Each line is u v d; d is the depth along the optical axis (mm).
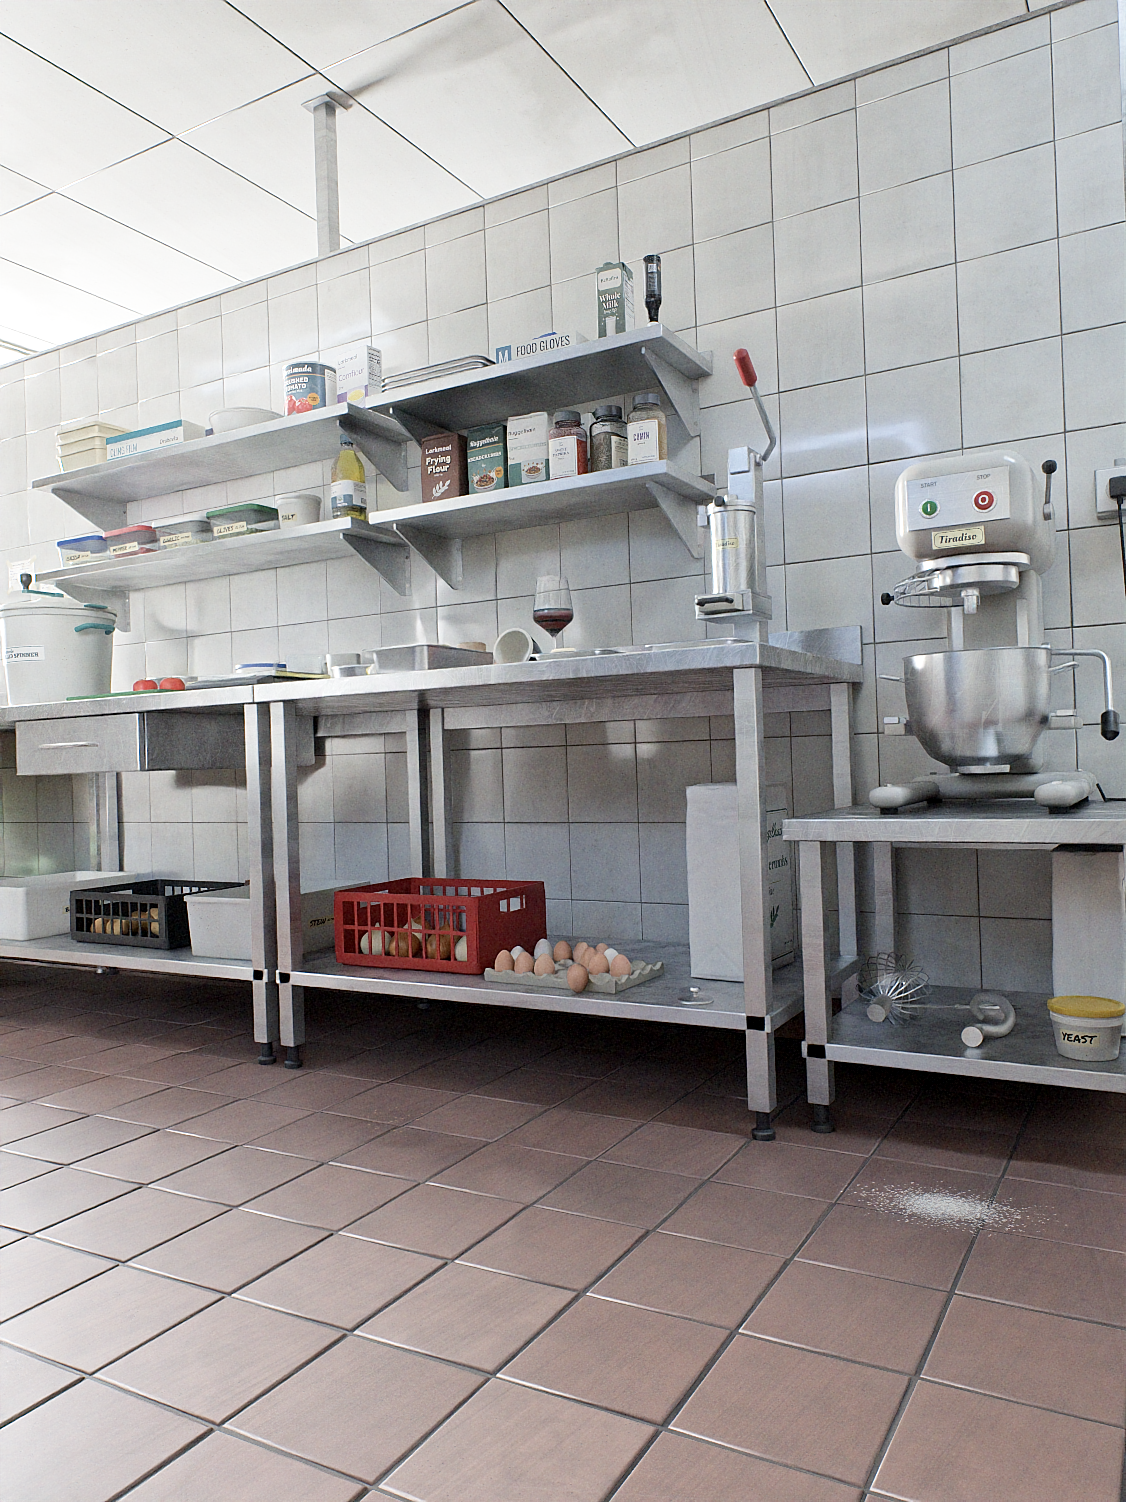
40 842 3973
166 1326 1340
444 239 3050
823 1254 1472
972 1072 1808
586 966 2277
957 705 1895
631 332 2430
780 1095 2158
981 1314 1306
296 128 3452
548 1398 1161
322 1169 1846
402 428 3042
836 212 2501
